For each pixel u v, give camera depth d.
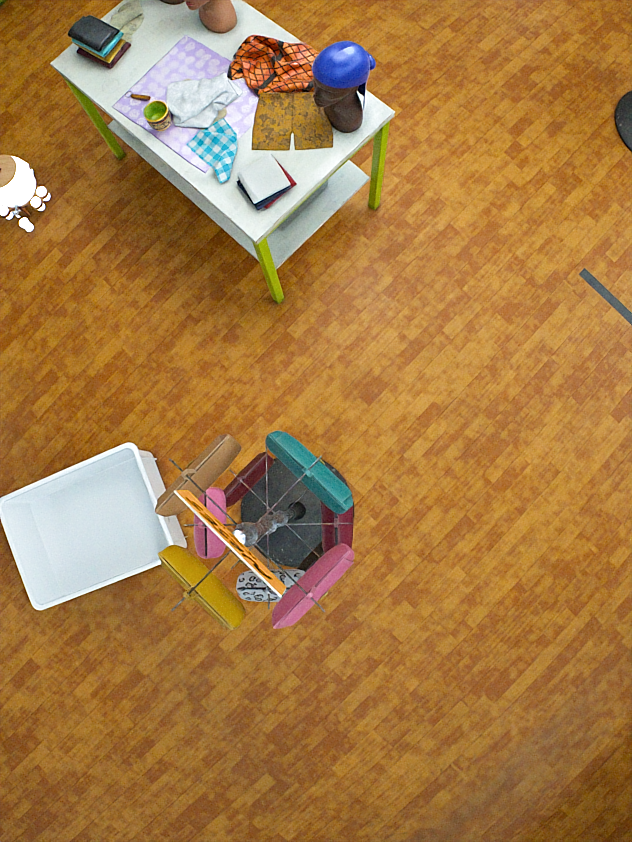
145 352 2.902
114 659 2.753
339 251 2.922
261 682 2.721
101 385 2.893
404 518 2.779
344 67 1.802
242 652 2.739
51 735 2.720
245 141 2.152
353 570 2.762
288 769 2.671
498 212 2.918
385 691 2.697
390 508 2.786
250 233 2.112
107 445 2.861
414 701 2.687
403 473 2.801
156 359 2.897
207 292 2.923
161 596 2.778
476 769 2.639
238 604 1.440
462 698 2.681
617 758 2.615
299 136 2.142
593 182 2.920
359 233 2.928
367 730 2.680
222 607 1.371
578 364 2.825
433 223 2.922
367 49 3.041
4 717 2.735
